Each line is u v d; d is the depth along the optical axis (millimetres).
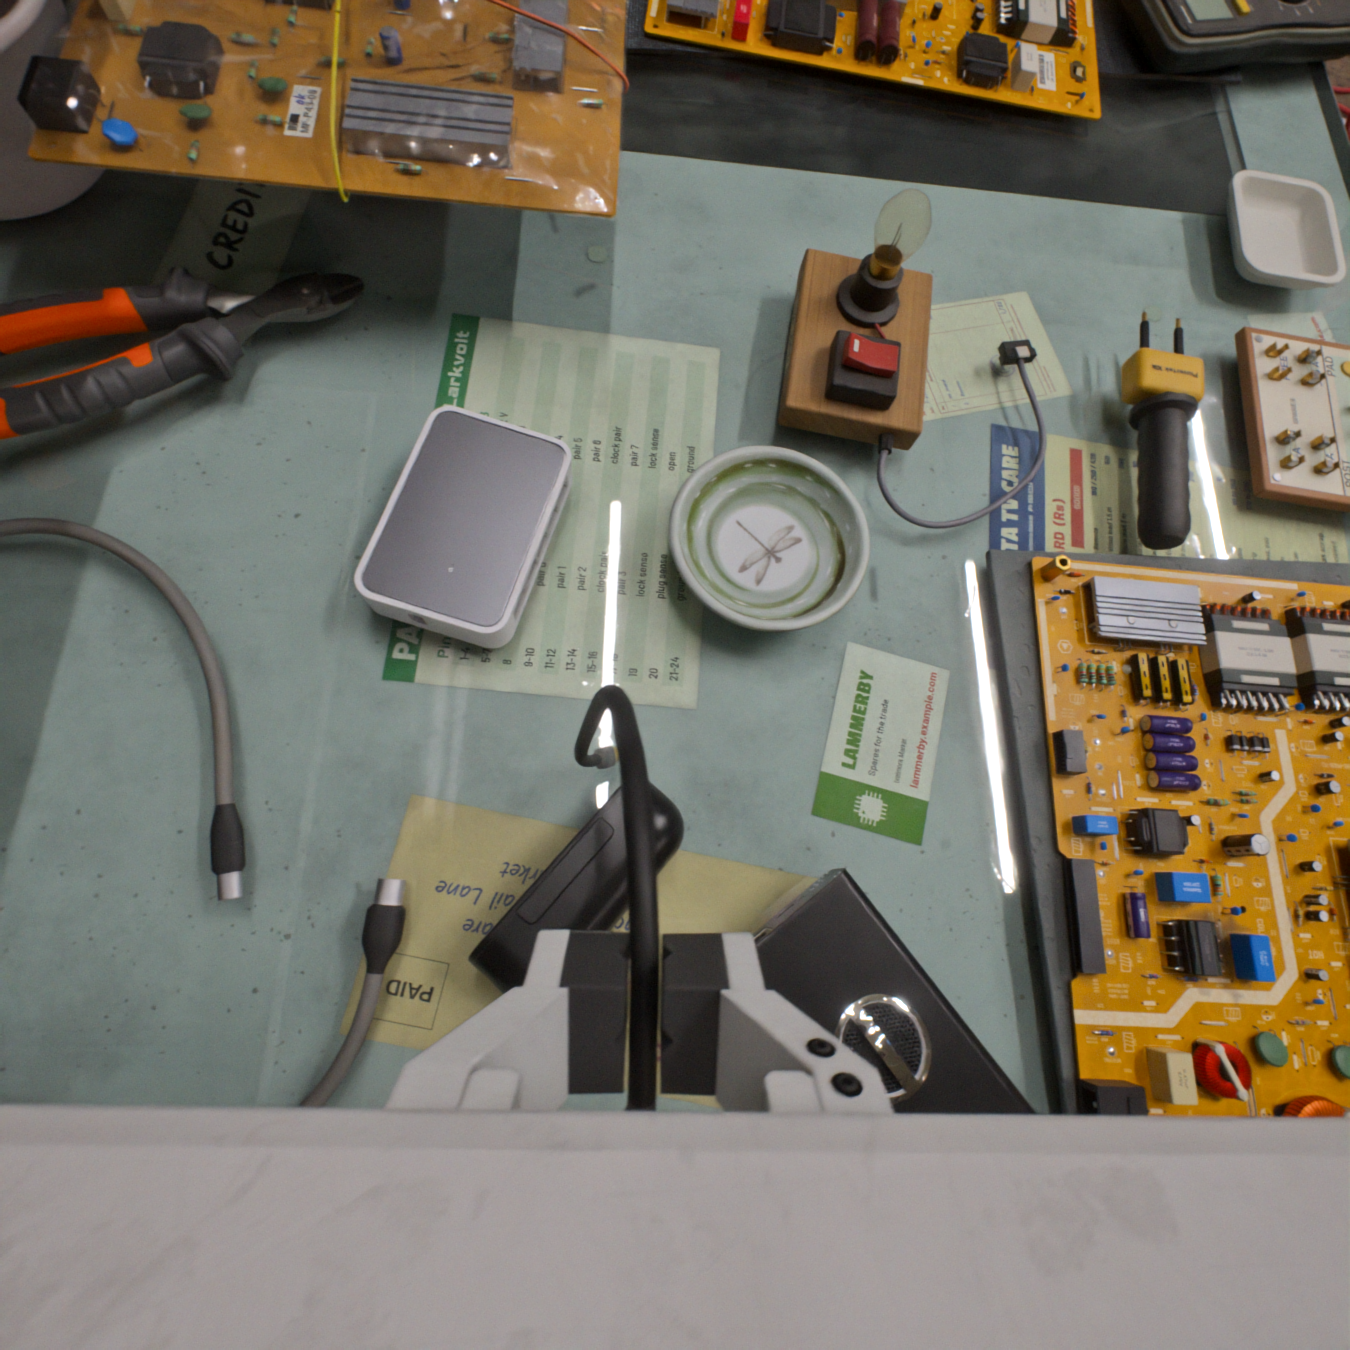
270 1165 65
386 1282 55
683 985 106
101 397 339
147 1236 58
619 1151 67
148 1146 66
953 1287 56
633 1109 120
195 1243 58
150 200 410
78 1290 54
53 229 399
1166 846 330
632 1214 61
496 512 341
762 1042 97
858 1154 68
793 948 297
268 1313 53
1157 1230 61
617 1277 56
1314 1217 63
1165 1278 57
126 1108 71
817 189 462
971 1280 57
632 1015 115
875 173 469
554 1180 64
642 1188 64
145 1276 55
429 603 325
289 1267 56
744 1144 69
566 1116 72
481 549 335
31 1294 54
